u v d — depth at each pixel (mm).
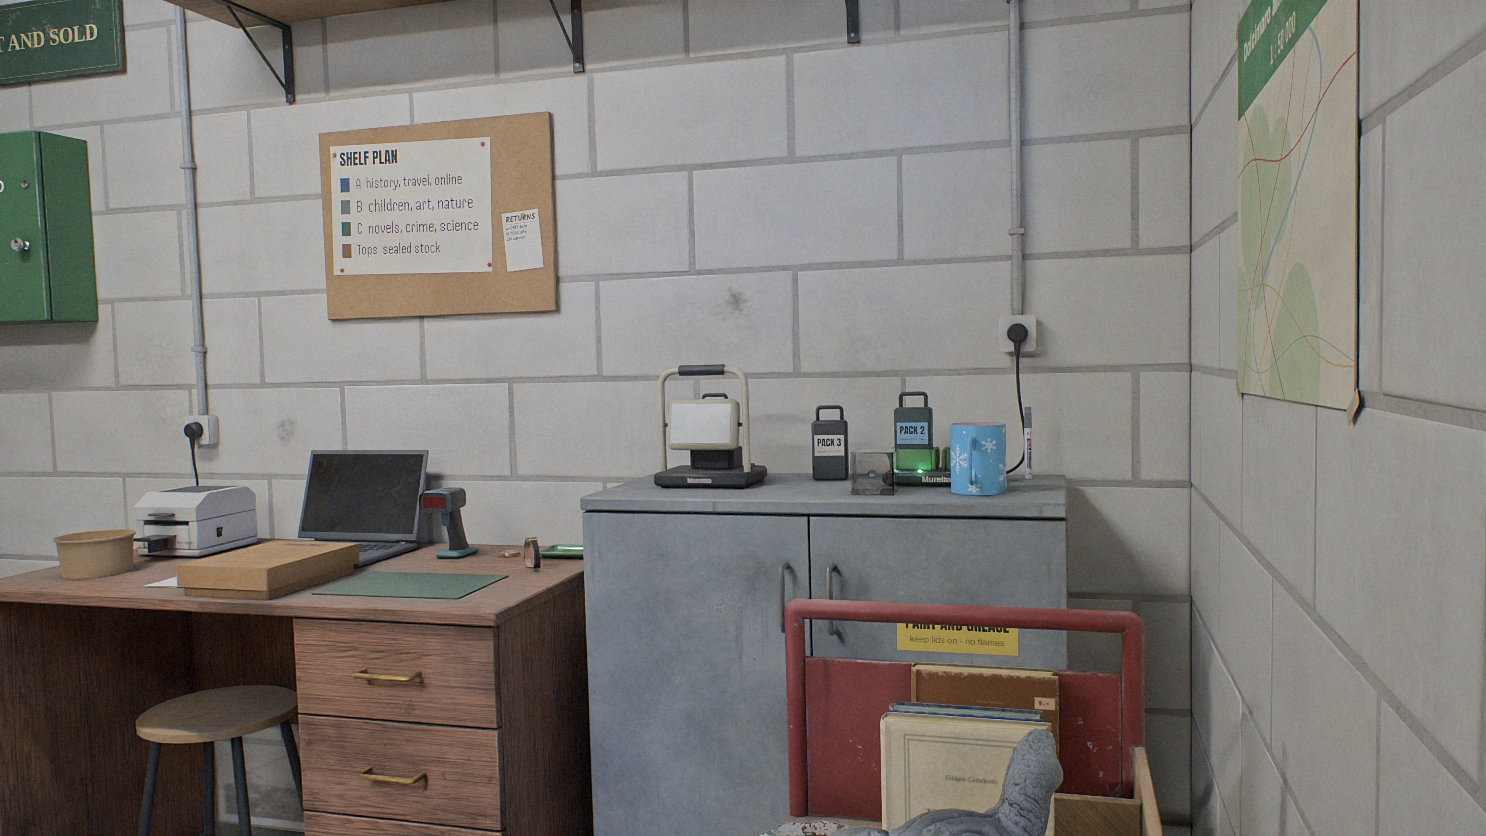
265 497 2683
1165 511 2100
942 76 2161
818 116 2235
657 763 1980
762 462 2319
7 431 2899
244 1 2383
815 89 2233
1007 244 2148
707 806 1958
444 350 2514
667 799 1979
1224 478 1654
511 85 2423
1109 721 1237
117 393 2787
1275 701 1273
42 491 2879
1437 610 719
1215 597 1771
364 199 2527
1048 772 845
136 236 2737
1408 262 771
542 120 2389
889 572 1836
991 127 2142
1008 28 2121
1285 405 1203
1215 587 1770
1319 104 1017
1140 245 2080
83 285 2743
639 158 2350
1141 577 2120
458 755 1878
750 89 2271
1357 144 904
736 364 2320
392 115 2510
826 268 2253
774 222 2277
